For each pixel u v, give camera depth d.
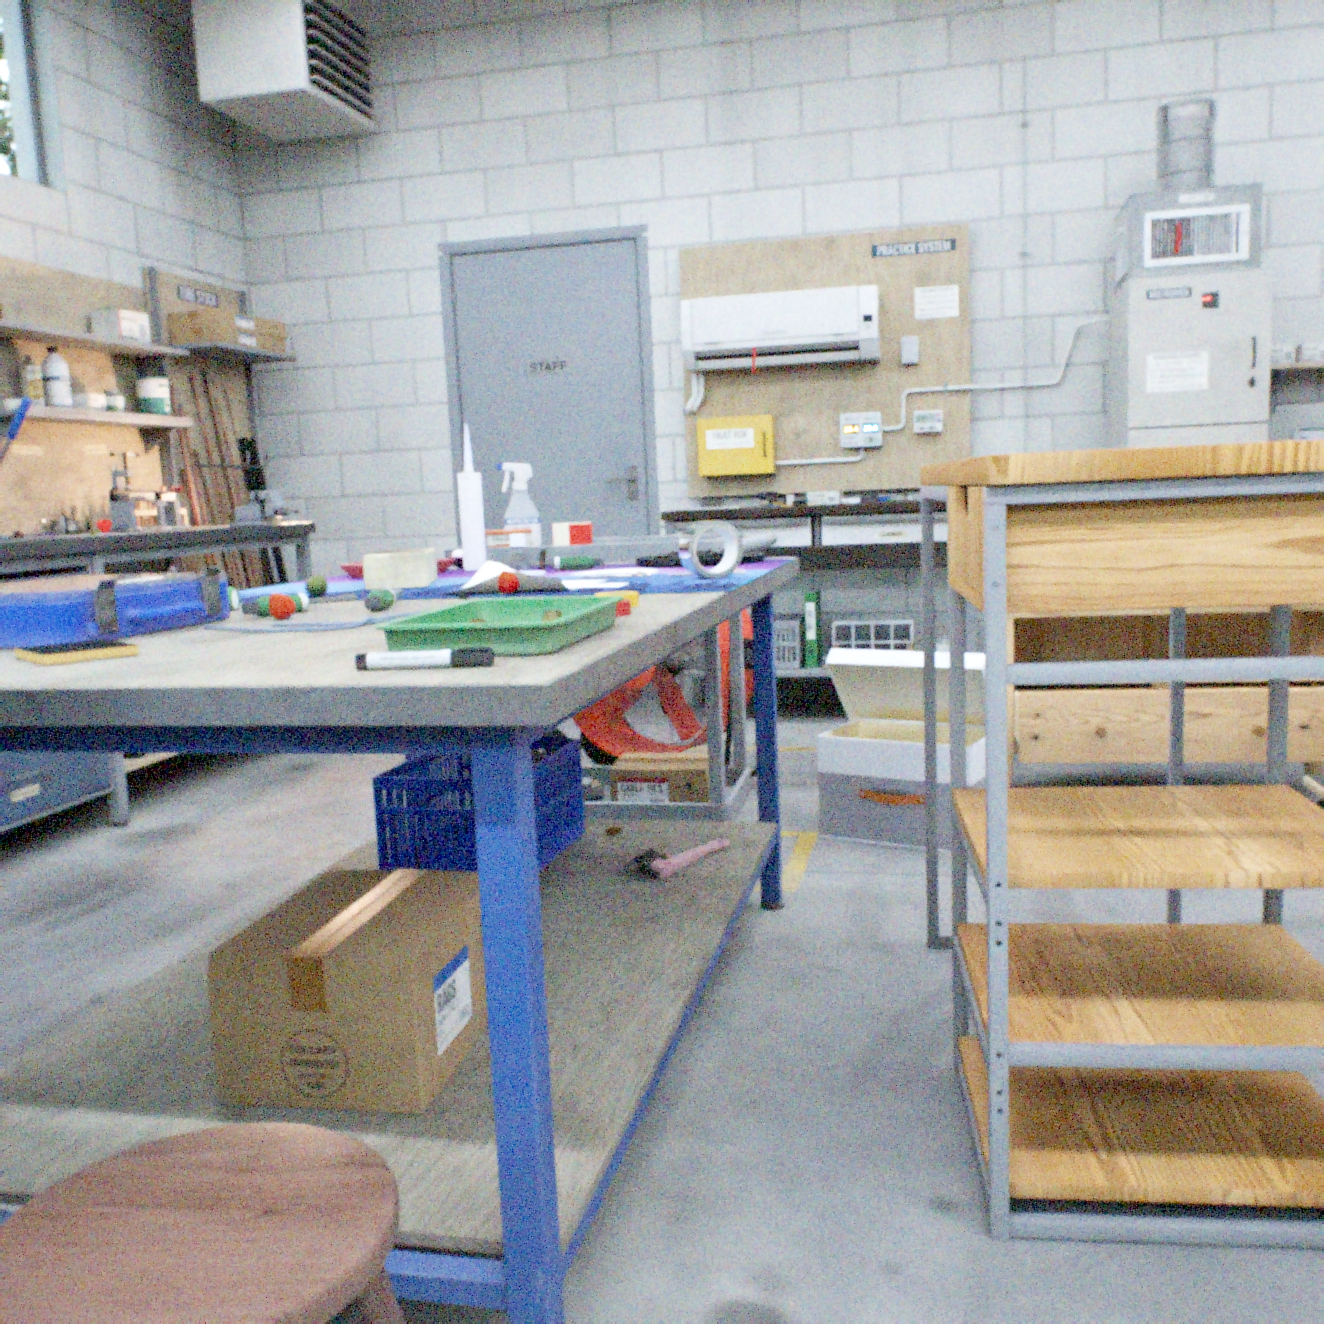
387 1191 0.924
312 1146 0.995
